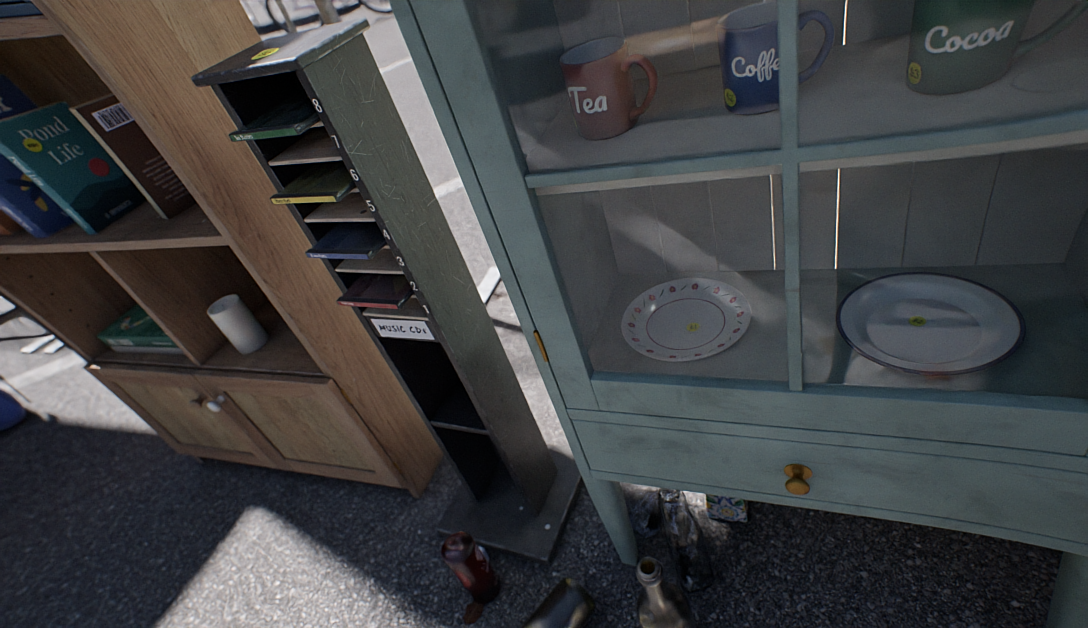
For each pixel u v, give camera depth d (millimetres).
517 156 608
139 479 1773
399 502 1437
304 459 1455
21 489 1891
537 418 1520
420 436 1423
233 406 1362
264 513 1532
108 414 2086
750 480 841
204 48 927
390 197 818
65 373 2393
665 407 794
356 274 975
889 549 1059
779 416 735
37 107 1209
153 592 1440
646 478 925
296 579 1352
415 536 1350
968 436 661
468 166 630
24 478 1930
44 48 1187
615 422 853
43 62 1214
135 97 838
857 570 1047
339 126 735
